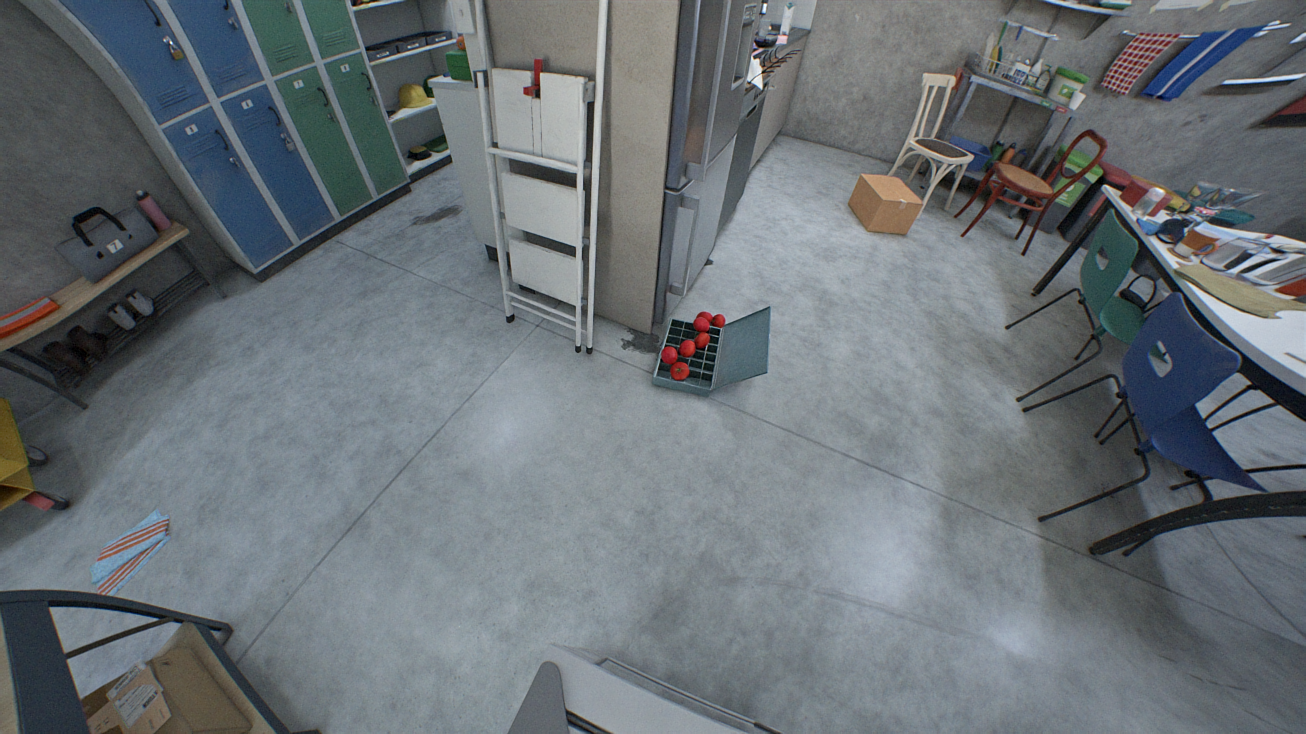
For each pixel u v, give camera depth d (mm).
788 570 1116
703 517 1224
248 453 1323
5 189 1132
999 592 1033
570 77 1003
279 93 1671
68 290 1332
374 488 1262
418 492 1260
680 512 1235
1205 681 811
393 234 2293
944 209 2641
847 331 1780
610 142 1176
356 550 1127
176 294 1872
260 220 1852
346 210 2277
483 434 1410
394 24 2358
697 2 824
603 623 1027
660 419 1462
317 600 1023
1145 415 873
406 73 2609
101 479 1189
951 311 1895
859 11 2542
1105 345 1761
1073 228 2417
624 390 1548
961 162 2240
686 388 1526
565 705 292
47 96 1137
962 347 1726
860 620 1017
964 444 1386
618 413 1478
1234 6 1585
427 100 2611
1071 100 1971
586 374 1598
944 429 1431
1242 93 1712
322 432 1396
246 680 780
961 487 1272
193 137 1416
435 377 1578
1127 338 1182
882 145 3129
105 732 534
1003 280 2101
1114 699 790
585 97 979
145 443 1315
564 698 296
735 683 930
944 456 1354
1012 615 983
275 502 1209
